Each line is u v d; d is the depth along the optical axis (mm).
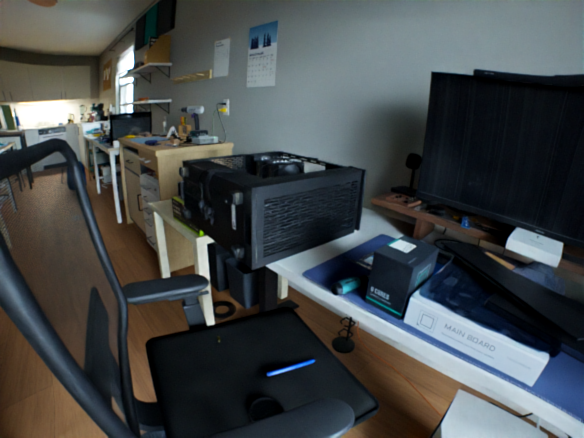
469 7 855
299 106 1582
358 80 1290
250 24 1711
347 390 679
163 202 1706
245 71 1842
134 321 1500
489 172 796
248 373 720
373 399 666
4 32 3607
